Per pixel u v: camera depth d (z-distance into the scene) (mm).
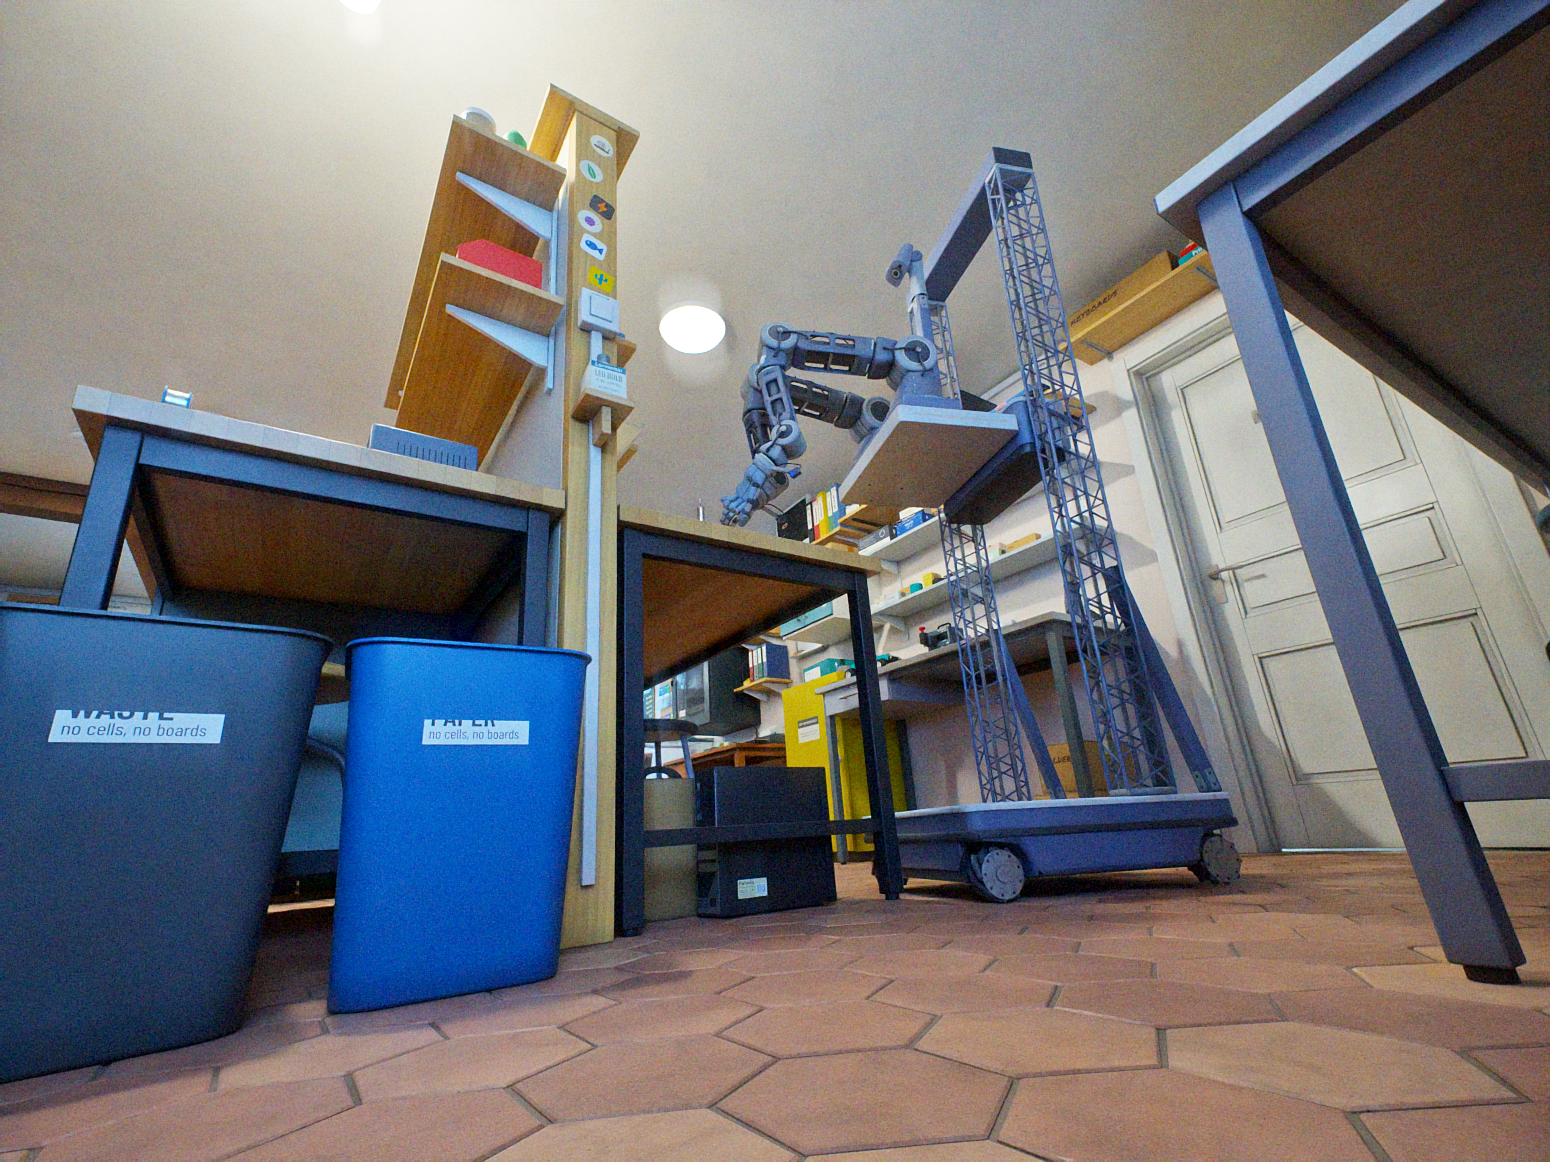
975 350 3503
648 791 1502
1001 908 1278
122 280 2804
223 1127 452
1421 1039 473
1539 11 667
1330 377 2655
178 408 1050
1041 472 1767
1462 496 2319
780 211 2658
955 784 3690
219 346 3164
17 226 2567
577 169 1616
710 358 3420
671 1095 436
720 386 3633
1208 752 2720
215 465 1079
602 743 1251
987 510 2122
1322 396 2666
